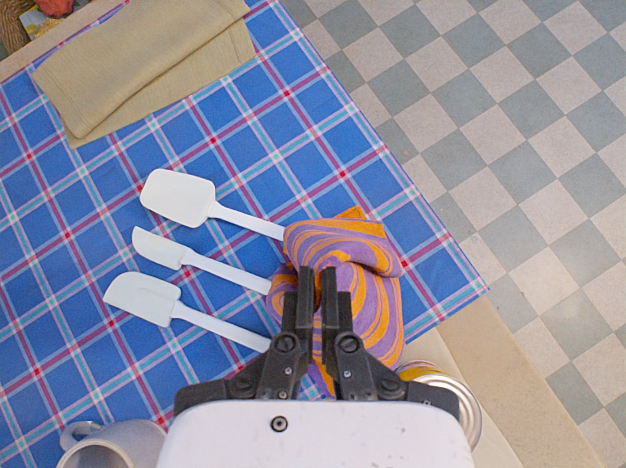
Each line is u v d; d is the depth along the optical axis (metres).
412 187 0.474
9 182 0.525
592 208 1.305
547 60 1.403
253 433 0.126
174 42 0.516
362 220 0.449
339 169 0.486
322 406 0.134
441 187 1.362
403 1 1.493
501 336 0.439
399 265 0.362
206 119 0.513
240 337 0.456
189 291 0.478
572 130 1.353
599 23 1.408
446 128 1.395
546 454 0.415
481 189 1.349
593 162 1.329
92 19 0.558
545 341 1.251
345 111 0.498
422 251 0.461
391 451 0.121
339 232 0.399
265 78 0.515
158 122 0.519
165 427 0.454
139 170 0.510
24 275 0.501
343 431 0.126
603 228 1.291
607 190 1.310
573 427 0.418
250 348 0.460
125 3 0.555
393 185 0.477
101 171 0.515
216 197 0.494
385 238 0.438
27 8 1.250
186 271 0.482
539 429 0.420
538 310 1.268
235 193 0.493
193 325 0.471
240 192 0.493
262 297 0.469
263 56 0.521
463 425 0.335
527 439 0.419
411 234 0.465
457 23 1.458
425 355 0.442
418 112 1.414
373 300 0.299
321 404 0.135
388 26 1.481
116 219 0.502
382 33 1.478
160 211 0.480
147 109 0.519
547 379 1.232
